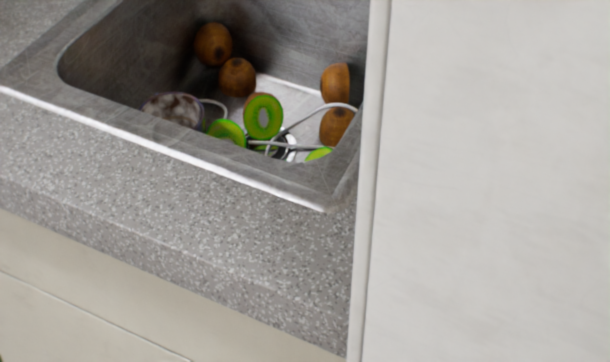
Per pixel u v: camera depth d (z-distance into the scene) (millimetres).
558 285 409
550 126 363
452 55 367
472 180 399
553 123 361
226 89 1075
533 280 414
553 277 407
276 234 642
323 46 1045
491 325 445
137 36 954
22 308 887
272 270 613
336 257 624
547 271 407
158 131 733
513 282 421
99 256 759
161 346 798
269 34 1075
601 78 339
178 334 768
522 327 435
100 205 664
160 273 656
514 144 376
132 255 661
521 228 400
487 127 378
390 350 496
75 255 778
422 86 383
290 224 650
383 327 488
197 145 719
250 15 1075
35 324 893
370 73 400
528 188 386
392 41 377
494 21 348
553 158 371
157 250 641
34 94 770
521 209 394
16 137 728
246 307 627
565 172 372
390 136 408
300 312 599
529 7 337
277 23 1061
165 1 996
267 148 986
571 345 426
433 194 415
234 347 736
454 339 465
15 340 938
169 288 734
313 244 634
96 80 895
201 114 890
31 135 730
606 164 360
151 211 659
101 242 672
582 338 420
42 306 863
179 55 1053
